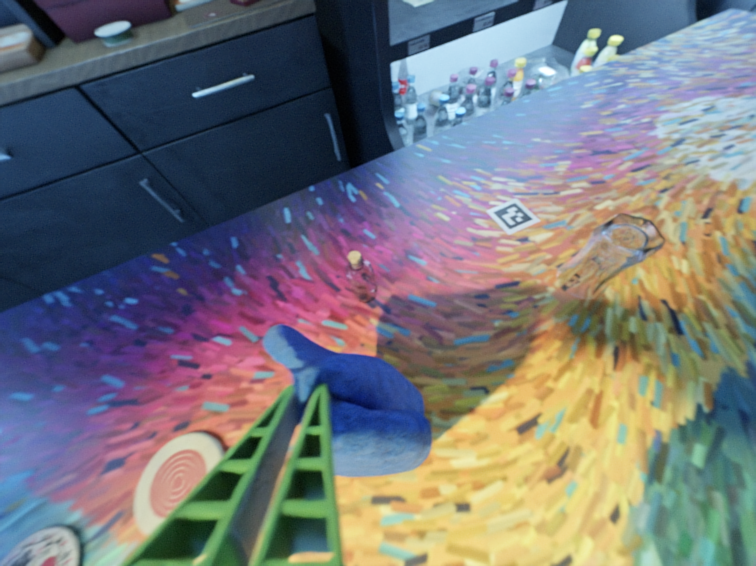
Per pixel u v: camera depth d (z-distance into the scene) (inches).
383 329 15.19
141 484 12.30
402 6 33.37
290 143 36.27
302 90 32.20
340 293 16.63
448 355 14.11
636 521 10.37
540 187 19.30
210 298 17.43
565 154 20.71
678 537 10.07
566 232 17.18
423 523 10.93
